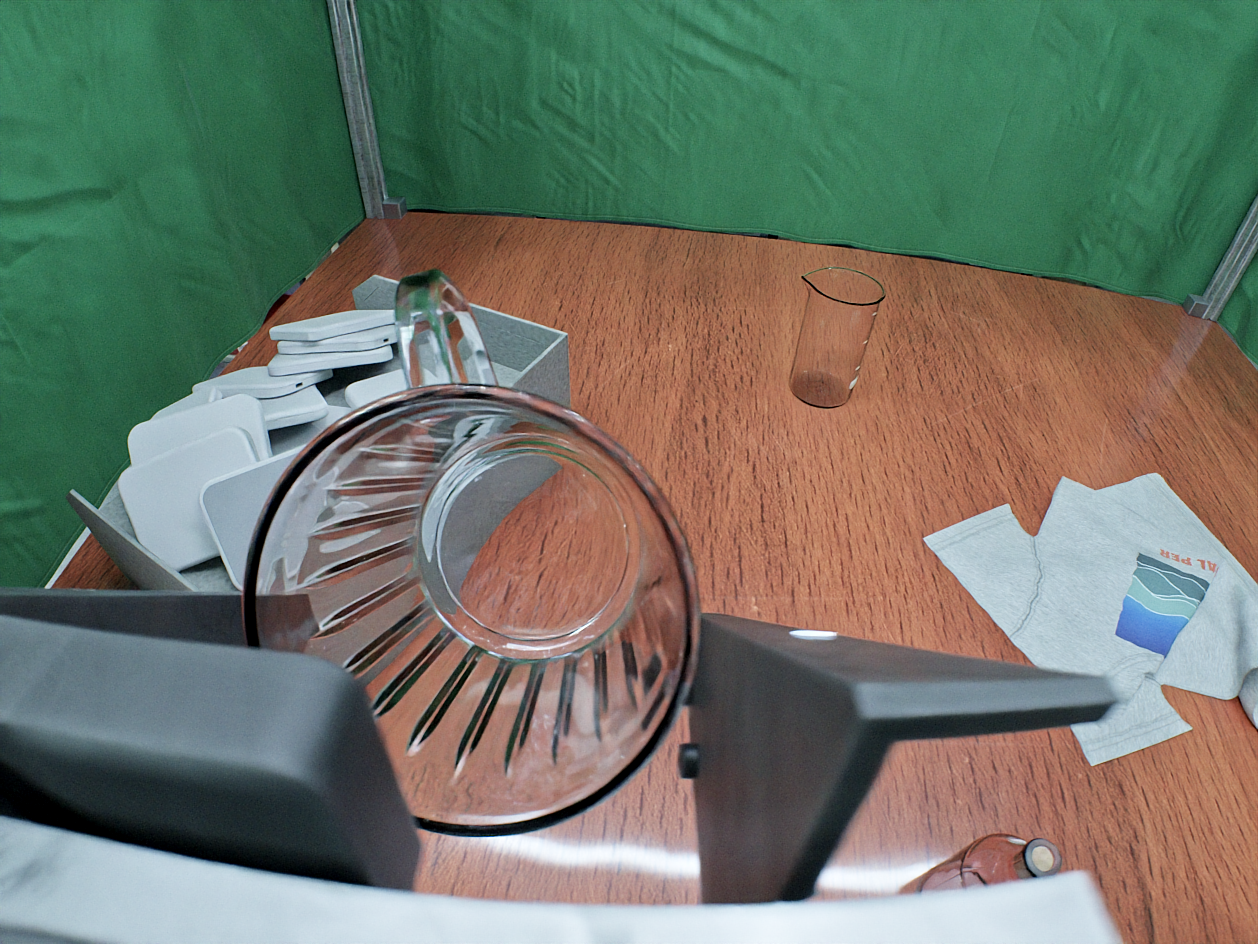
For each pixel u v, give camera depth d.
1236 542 0.567
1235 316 0.869
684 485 0.600
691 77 0.829
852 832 0.388
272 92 0.711
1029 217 0.886
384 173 0.965
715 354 0.748
